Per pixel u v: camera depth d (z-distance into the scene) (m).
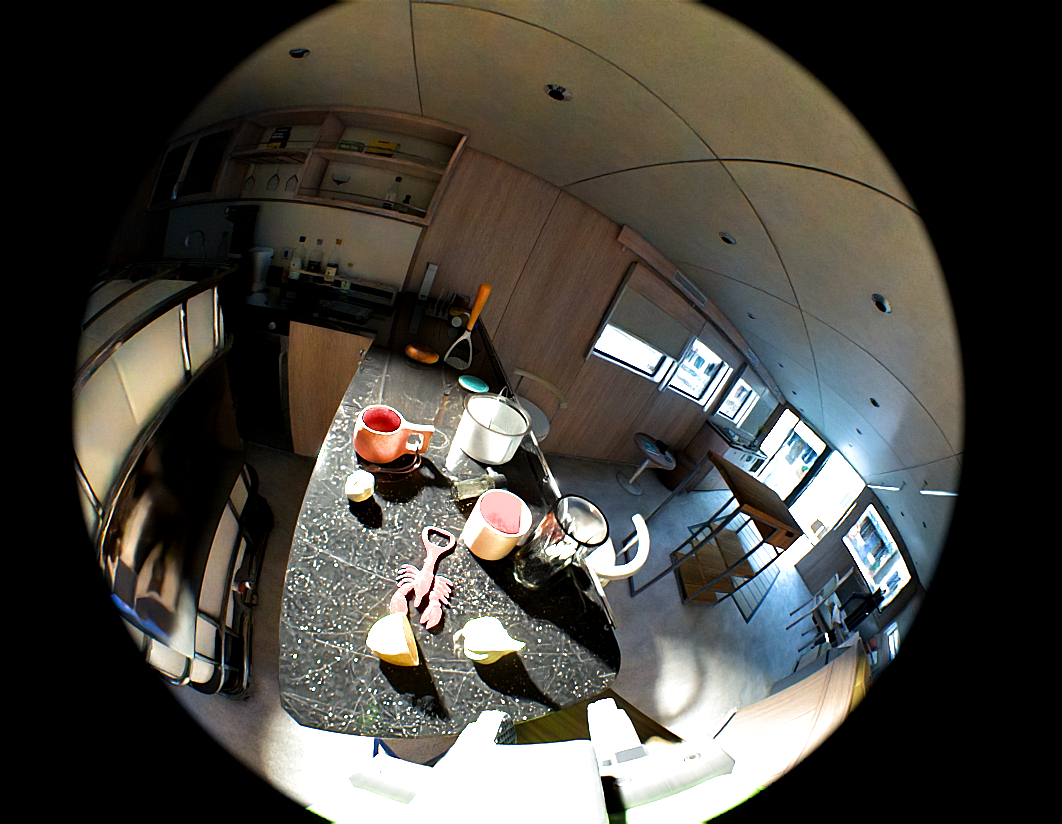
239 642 0.357
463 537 0.387
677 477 2.813
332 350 1.015
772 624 1.417
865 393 0.630
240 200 0.677
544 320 1.774
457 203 1.212
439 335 1.030
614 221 1.435
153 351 0.175
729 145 0.289
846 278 0.317
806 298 0.634
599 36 0.132
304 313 0.885
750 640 1.243
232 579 0.473
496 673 0.229
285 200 0.844
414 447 0.474
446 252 1.368
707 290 1.666
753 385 2.839
